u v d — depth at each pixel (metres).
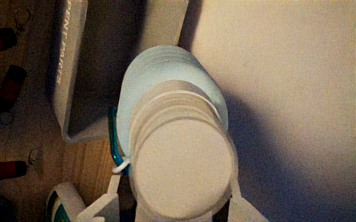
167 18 0.466
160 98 0.182
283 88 0.396
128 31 0.522
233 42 0.451
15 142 0.495
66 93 0.410
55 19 0.434
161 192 0.164
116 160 0.213
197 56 0.504
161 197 0.165
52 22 0.448
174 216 0.168
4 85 0.431
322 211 0.363
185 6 0.443
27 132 0.499
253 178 0.431
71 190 0.568
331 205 0.356
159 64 0.205
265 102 0.415
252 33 0.428
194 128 0.156
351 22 0.337
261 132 0.420
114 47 0.520
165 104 0.177
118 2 0.490
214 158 0.162
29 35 0.438
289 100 0.390
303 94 0.377
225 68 0.463
